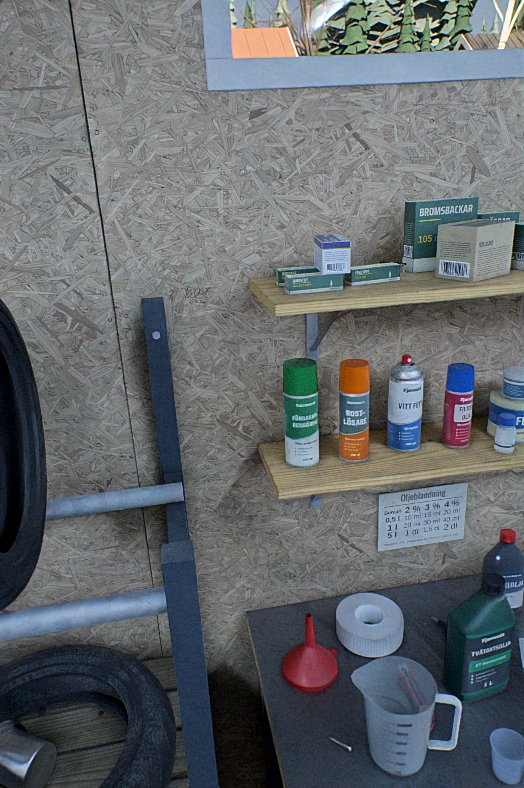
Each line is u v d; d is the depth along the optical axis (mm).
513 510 1408
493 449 1147
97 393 1132
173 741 1074
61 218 1015
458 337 1225
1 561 707
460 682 1102
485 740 1044
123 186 1015
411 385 1107
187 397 1167
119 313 1087
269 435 1227
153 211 1037
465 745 1036
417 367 1120
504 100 1077
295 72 997
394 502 1333
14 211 999
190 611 734
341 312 1162
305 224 1090
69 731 1196
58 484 1183
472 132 1086
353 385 1070
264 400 1198
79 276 1053
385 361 1215
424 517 1362
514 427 1112
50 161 983
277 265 1107
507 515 1410
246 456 1235
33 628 754
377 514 1344
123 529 1244
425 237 1043
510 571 1277
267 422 1216
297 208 1078
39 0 907
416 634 1277
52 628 758
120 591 1295
